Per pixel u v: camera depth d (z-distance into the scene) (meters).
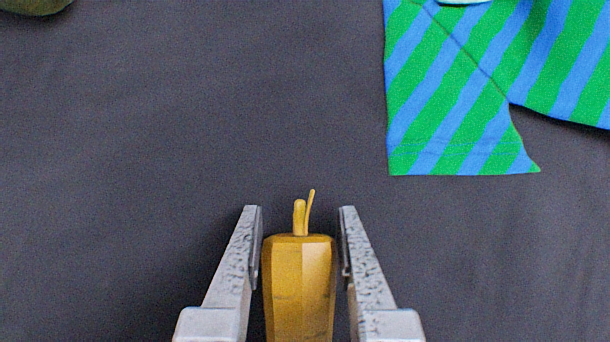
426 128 0.176
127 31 0.186
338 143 0.180
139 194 0.175
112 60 0.184
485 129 0.177
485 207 0.177
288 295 0.142
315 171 0.178
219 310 0.109
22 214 0.173
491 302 0.171
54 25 0.186
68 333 0.167
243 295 0.122
